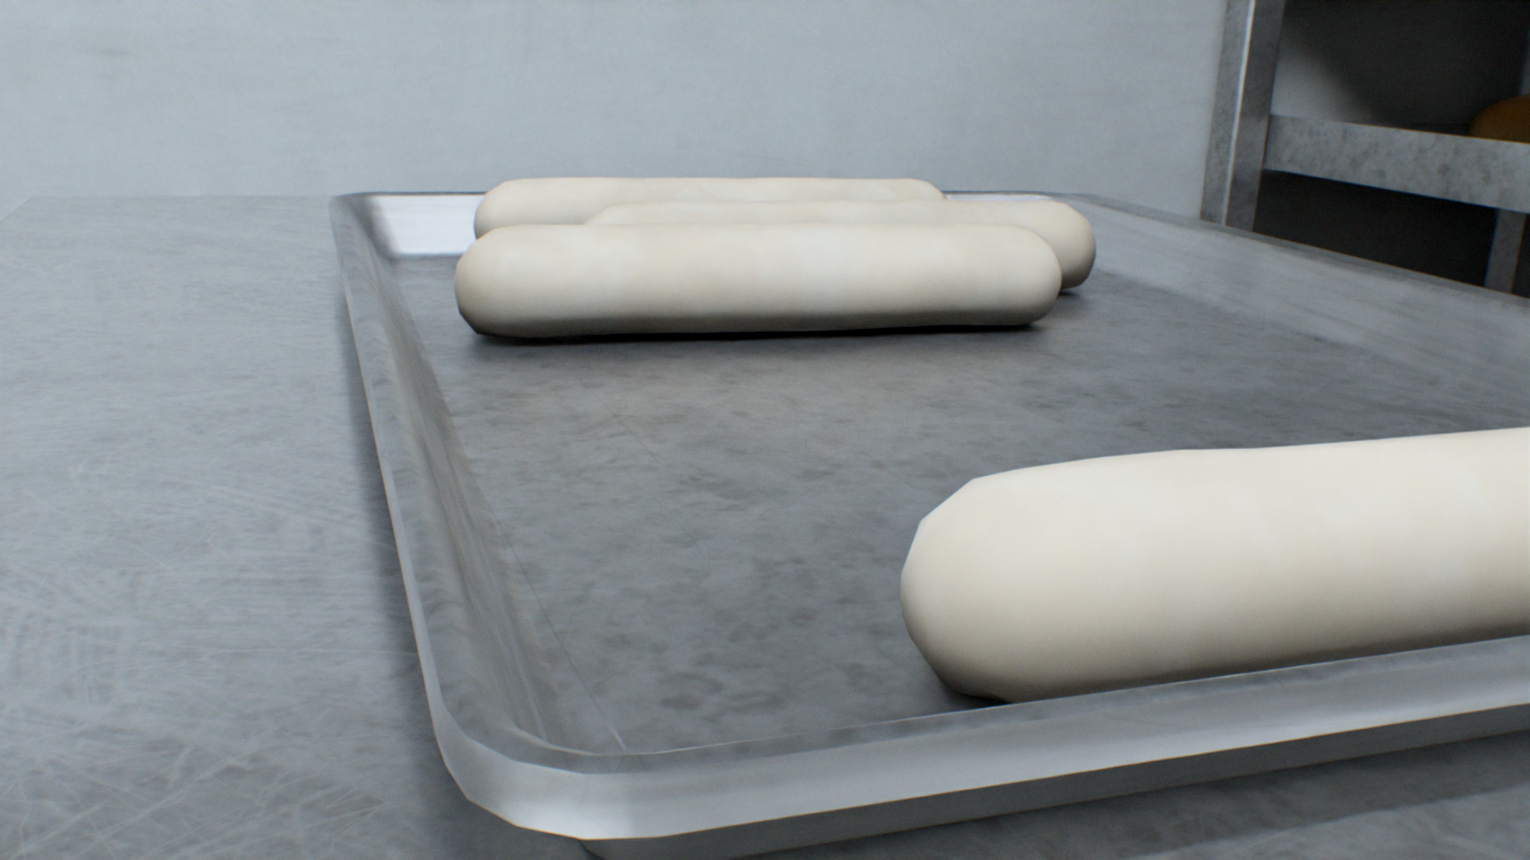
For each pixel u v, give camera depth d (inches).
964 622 7.49
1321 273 18.51
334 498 10.98
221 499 10.86
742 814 5.56
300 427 12.77
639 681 8.07
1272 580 7.69
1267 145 33.90
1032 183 34.17
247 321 16.88
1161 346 17.29
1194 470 8.06
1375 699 6.49
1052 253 17.76
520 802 5.43
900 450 12.65
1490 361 15.67
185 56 27.38
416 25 28.58
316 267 20.48
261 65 27.86
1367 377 16.11
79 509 10.53
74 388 13.74
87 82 26.96
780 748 5.59
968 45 32.59
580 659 8.32
